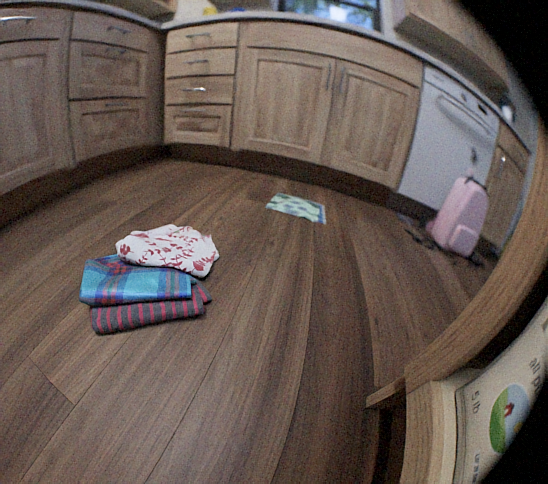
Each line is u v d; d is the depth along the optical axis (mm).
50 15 214
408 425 92
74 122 614
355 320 329
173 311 309
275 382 244
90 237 494
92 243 473
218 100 893
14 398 155
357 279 423
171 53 800
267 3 743
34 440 120
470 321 78
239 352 282
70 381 209
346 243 551
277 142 922
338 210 759
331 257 488
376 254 517
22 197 585
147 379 236
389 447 133
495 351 63
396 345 274
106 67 600
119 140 884
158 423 190
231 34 647
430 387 94
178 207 658
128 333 291
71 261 411
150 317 297
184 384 237
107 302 293
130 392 217
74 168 727
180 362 263
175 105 998
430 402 84
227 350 284
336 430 177
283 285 400
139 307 301
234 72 777
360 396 212
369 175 811
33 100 405
